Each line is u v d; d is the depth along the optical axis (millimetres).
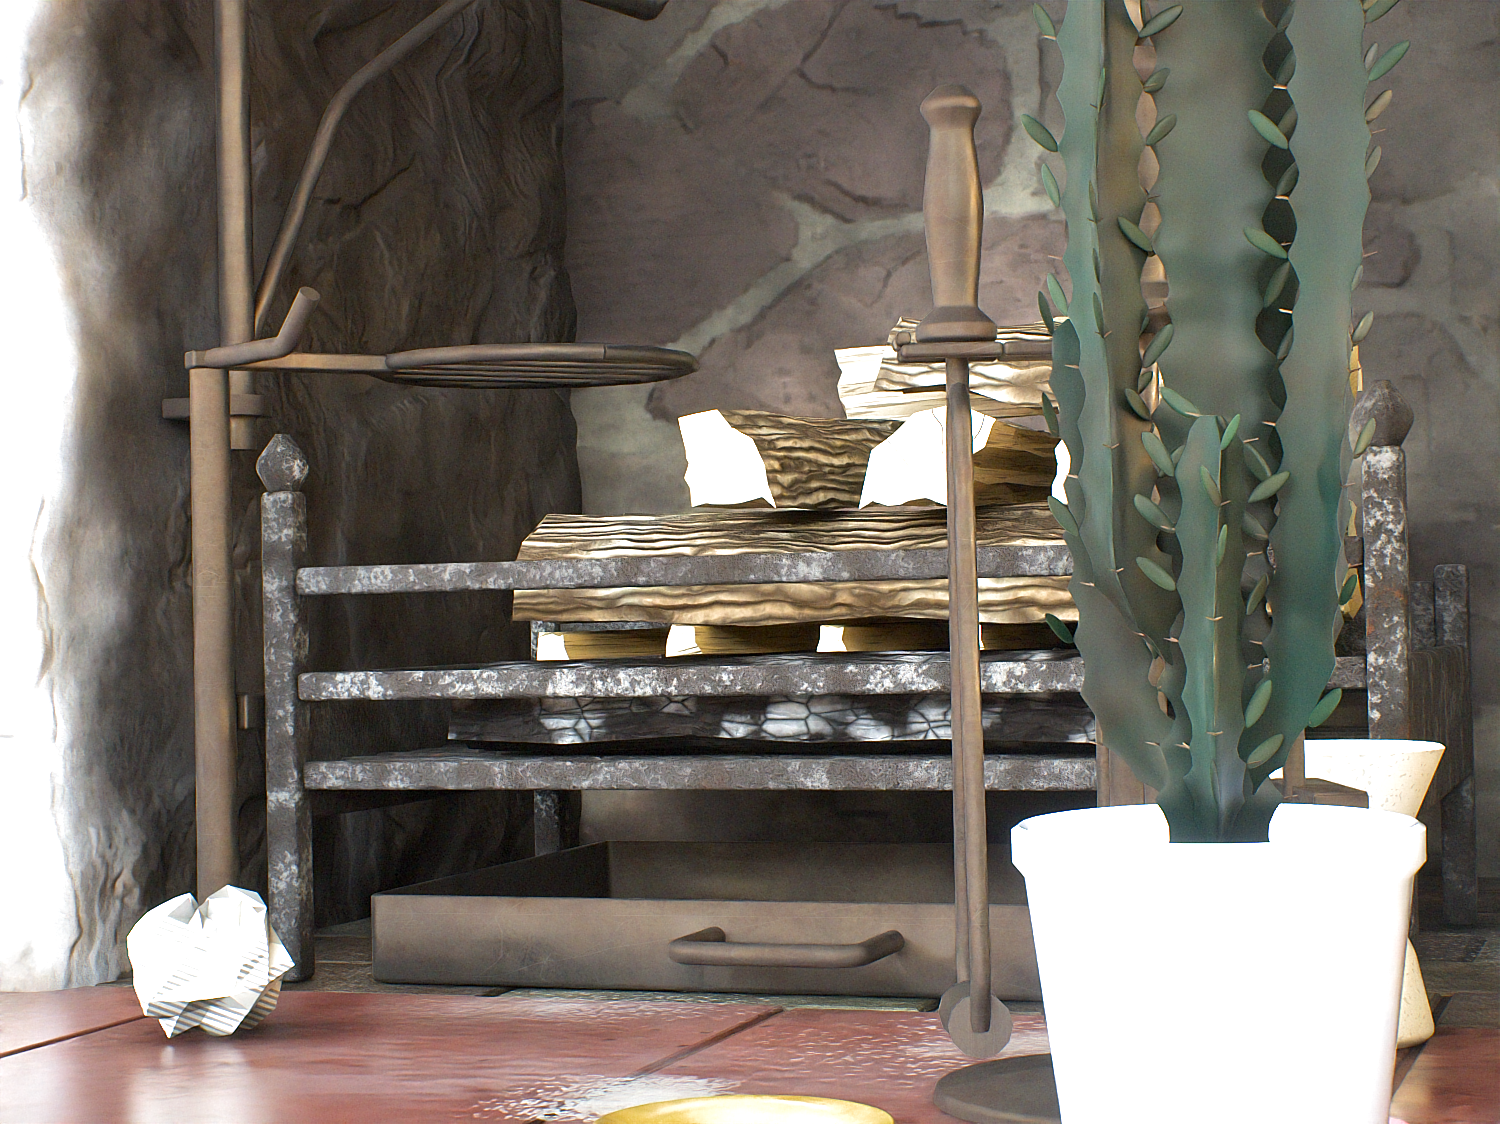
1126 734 913
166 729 1621
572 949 1466
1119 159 864
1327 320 843
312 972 1528
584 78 2204
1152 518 846
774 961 1353
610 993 1455
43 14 1541
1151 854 829
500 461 2055
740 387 2146
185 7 1652
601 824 2186
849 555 1410
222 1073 1221
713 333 2164
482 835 2012
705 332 2167
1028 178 2078
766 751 1506
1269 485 845
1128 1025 844
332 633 1804
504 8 2093
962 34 2098
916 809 2096
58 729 1532
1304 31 845
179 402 1611
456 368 1575
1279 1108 835
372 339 1880
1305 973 831
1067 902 856
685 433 1485
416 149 1955
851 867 1775
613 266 2186
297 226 1657
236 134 1609
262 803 1707
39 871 1518
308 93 1784
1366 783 1205
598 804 2187
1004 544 1468
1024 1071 1102
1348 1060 842
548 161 2169
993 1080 1097
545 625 1867
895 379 1589
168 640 1625
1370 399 1318
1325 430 843
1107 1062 852
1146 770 904
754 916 1431
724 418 1475
